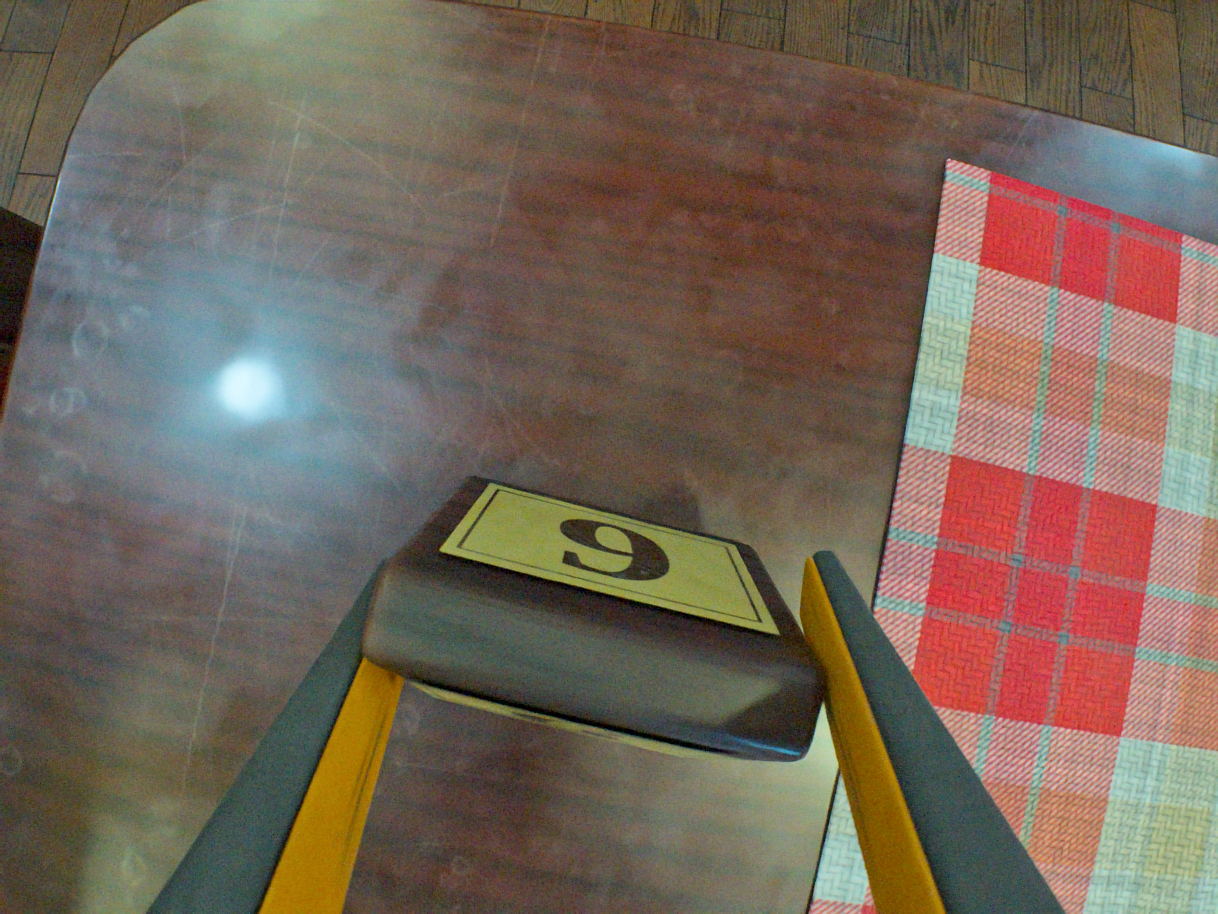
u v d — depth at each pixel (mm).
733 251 167
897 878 77
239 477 153
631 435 161
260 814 76
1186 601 165
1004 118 176
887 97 174
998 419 166
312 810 79
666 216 166
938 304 167
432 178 163
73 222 156
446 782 150
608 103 168
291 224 160
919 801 78
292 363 157
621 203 166
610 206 166
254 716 149
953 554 162
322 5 166
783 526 161
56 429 151
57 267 155
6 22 802
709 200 167
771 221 168
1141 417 168
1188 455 169
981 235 170
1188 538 166
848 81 173
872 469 164
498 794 151
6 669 145
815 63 173
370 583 115
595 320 163
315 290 159
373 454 156
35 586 148
